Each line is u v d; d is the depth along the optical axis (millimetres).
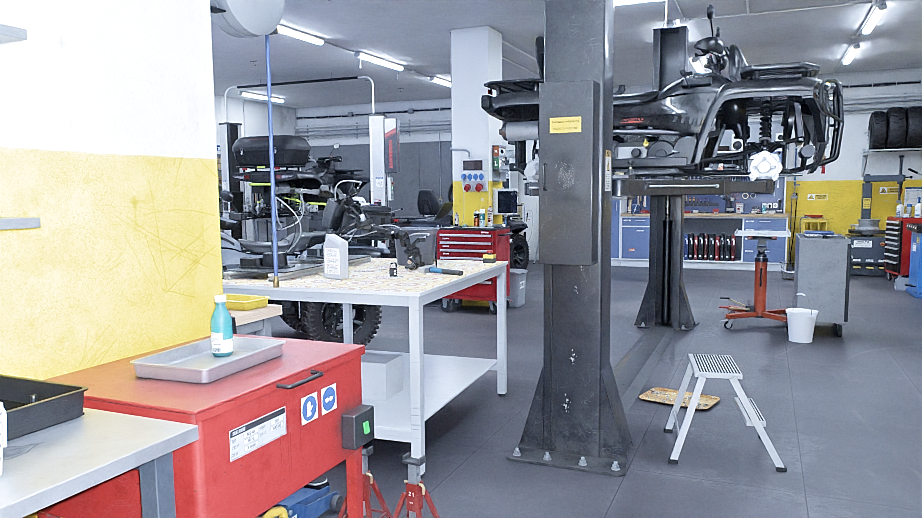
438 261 4676
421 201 10189
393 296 3306
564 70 3439
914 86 11095
